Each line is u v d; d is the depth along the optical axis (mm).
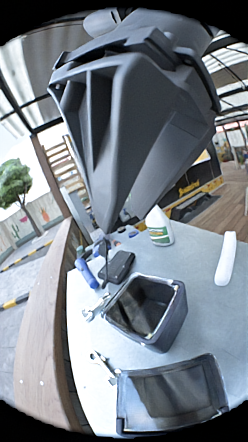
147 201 89
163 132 67
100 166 57
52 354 144
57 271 482
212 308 164
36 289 399
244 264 198
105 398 63
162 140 69
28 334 196
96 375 111
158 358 124
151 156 78
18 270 4190
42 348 157
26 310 292
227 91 1342
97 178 62
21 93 635
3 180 4705
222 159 7095
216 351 91
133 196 97
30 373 83
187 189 2798
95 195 68
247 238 1230
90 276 361
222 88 1346
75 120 56
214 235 336
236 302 144
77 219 1809
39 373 90
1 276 3915
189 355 108
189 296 213
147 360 126
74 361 142
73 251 979
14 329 1121
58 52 313
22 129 1395
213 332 124
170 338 125
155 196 84
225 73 706
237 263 213
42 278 468
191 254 318
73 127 56
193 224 2183
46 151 1690
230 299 157
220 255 262
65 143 1773
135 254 432
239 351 66
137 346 157
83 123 57
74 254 958
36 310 286
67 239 911
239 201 2066
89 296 322
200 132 53
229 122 5001
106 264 345
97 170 60
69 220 1646
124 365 126
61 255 629
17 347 147
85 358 149
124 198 56
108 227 70
